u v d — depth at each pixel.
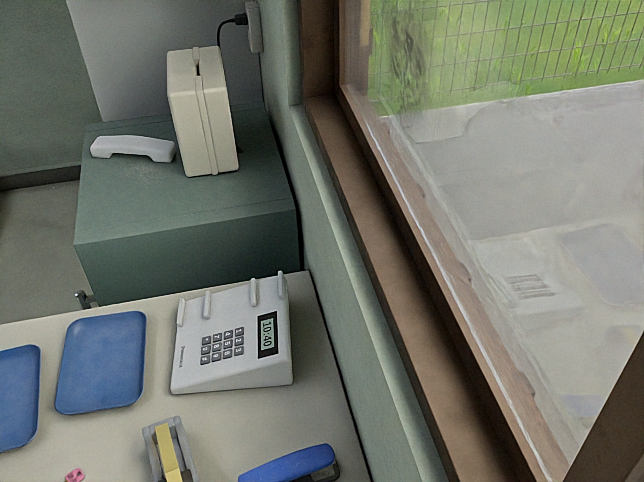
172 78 1.173
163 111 1.538
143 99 1.504
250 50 1.482
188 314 1.105
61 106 2.397
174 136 1.388
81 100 2.399
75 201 2.523
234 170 1.276
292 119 1.109
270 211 1.192
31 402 1.005
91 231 1.159
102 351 1.077
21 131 2.429
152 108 1.525
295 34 1.042
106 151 1.311
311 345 1.081
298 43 1.054
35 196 2.551
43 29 2.190
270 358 0.980
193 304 1.119
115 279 1.214
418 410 0.669
